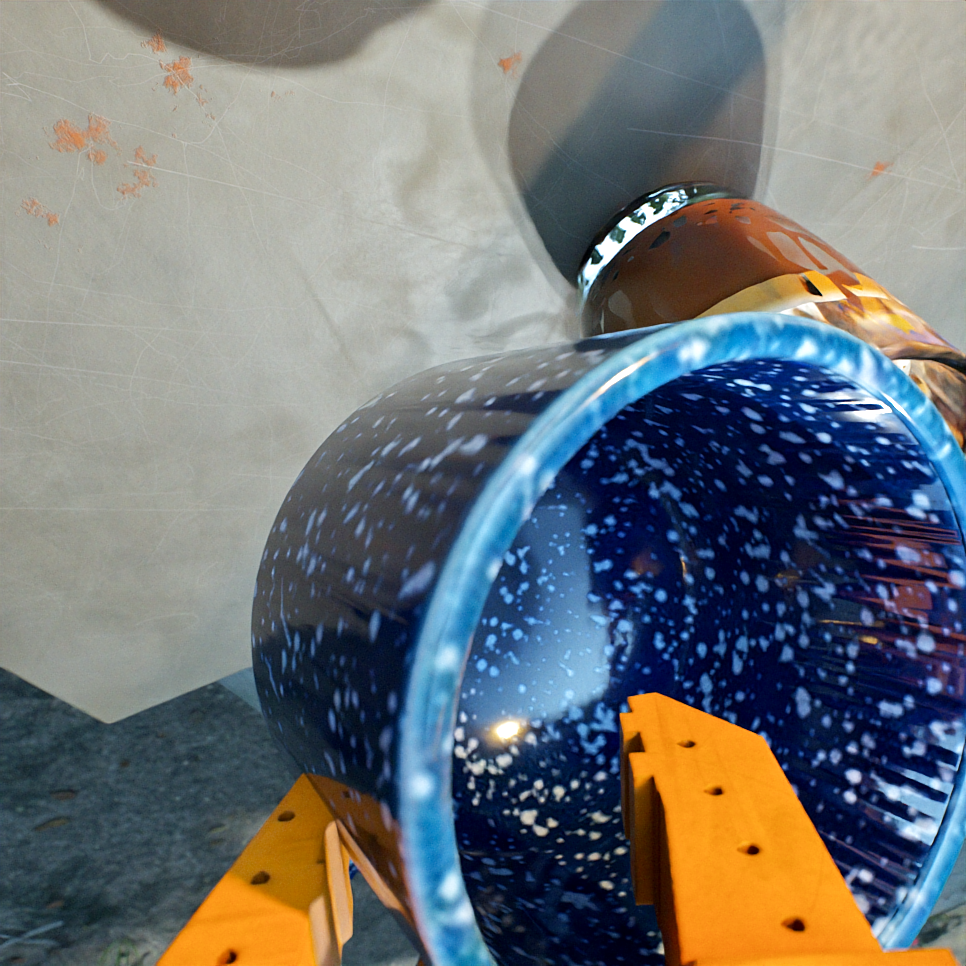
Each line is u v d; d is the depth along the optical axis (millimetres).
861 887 107
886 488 109
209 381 227
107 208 184
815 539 126
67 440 228
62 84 164
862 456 108
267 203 194
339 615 85
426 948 70
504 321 240
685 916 71
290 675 97
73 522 250
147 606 289
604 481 152
